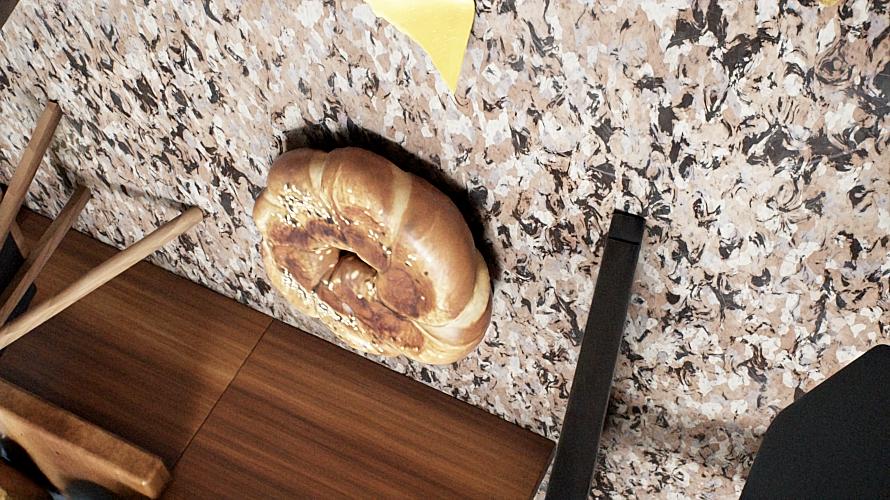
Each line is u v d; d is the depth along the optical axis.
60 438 0.526
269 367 0.571
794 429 0.084
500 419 0.551
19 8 0.468
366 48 0.380
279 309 0.578
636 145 0.353
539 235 0.416
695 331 0.417
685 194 0.360
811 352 0.393
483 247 0.441
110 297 0.598
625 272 0.366
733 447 0.469
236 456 0.543
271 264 0.469
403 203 0.398
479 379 0.531
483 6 0.338
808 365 0.400
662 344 0.434
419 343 0.440
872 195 0.322
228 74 0.432
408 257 0.403
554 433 0.538
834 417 0.081
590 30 0.325
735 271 0.378
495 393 0.535
